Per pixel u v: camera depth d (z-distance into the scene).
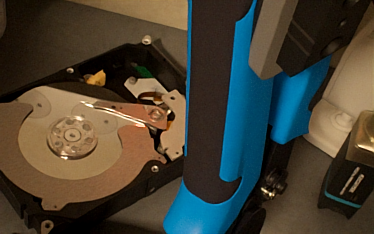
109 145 0.395
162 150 0.400
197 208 0.190
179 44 0.494
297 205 0.417
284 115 0.201
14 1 0.492
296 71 0.135
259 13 0.129
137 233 0.383
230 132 0.161
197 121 0.164
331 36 0.128
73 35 0.480
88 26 0.489
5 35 0.468
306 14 0.123
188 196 0.191
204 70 0.148
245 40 0.136
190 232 0.191
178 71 0.447
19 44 0.465
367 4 0.127
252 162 0.186
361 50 0.381
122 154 0.390
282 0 0.120
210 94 0.153
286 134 0.205
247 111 0.158
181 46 0.493
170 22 0.507
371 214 0.423
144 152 0.394
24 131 0.390
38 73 0.450
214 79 0.148
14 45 0.463
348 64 0.387
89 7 0.503
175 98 0.428
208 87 0.152
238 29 0.133
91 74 0.439
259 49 0.135
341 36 0.133
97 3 0.505
